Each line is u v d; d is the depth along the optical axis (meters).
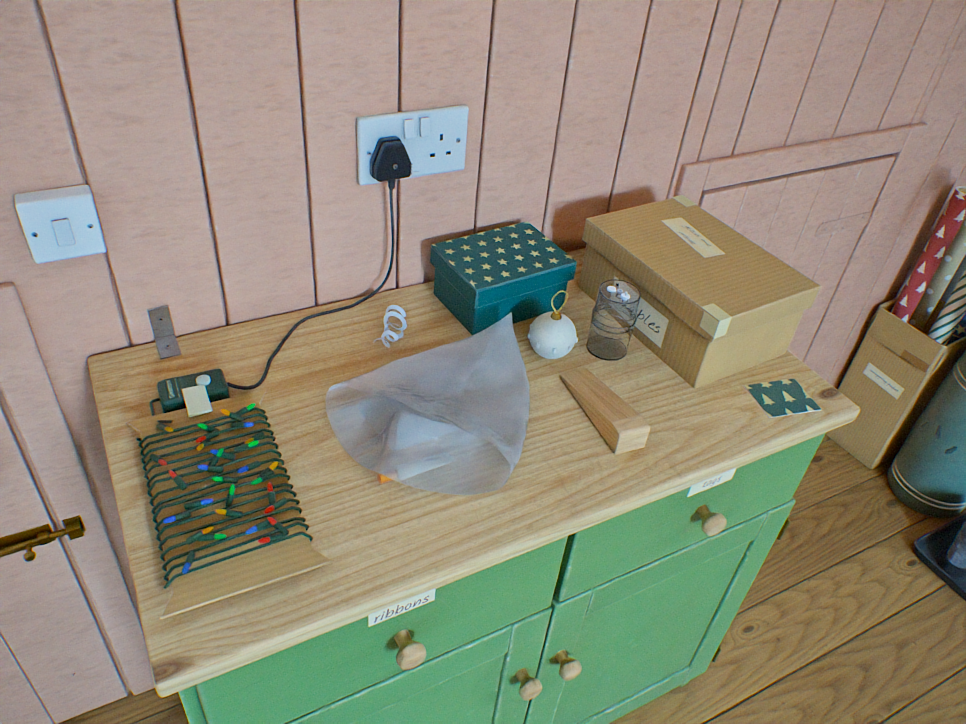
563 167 1.124
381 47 0.884
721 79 1.169
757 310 0.936
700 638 1.302
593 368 0.999
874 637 1.600
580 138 1.106
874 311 1.873
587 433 0.904
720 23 1.099
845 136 1.387
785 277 0.994
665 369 1.010
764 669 1.523
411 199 1.030
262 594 0.703
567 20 0.978
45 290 0.869
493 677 0.990
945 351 1.728
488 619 0.869
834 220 1.518
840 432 2.032
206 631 0.670
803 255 1.544
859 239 1.614
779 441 0.924
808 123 1.326
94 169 0.816
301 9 0.817
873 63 1.310
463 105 0.974
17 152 0.771
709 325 0.920
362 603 0.706
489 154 1.046
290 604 0.698
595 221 1.069
